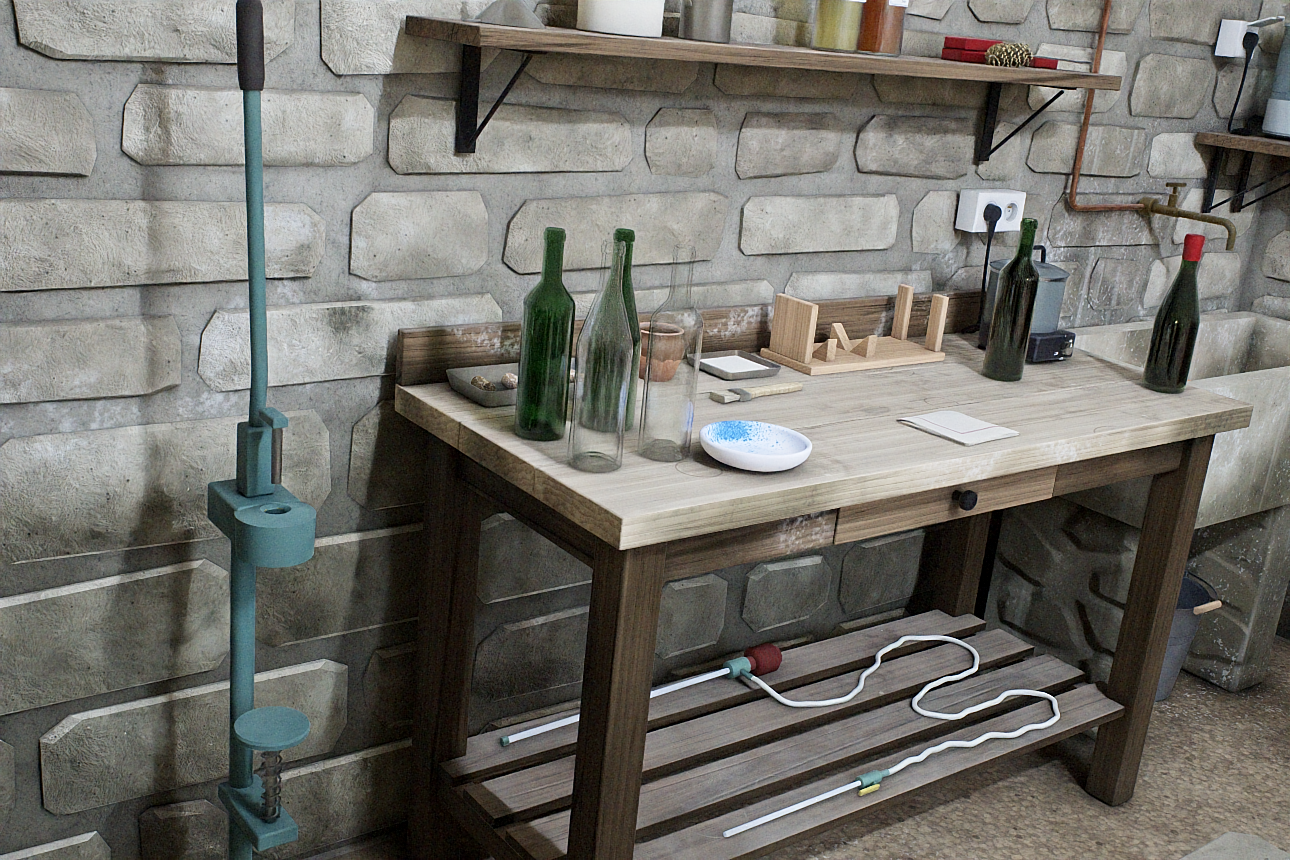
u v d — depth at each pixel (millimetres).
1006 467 2155
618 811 1910
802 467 1957
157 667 2091
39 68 1762
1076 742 3041
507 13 1951
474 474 2111
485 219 2210
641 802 2249
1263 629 3333
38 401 1872
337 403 2161
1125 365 2878
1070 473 2375
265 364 1777
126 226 1871
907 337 2837
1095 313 3323
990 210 2841
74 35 1757
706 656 2849
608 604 1817
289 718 1901
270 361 2057
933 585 3224
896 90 2677
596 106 2288
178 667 2113
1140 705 2733
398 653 2361
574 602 2584
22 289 1815
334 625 2264
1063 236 3138
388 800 2437
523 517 2008
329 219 2062
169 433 1998
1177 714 3216
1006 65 2536
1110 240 3253
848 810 2285
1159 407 2485
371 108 2040
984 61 2603
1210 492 2881
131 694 2096
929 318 2666
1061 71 2625
